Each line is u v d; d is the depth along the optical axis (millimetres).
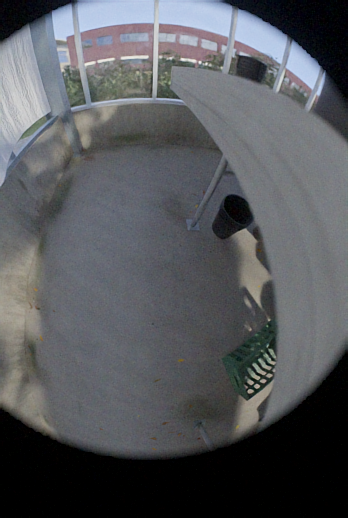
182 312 651
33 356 447
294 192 78
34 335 525
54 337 543
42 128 749
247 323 587
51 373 413
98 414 294
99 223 902
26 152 646
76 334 572
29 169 707
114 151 1298
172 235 865
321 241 52
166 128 1194
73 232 869
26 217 722
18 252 635
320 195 52
